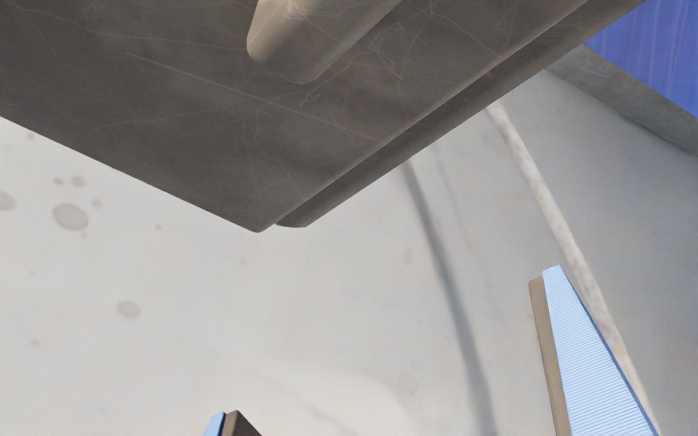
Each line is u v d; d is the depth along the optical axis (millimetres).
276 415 323
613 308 430
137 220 324
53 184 313
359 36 127
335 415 335
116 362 301
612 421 76
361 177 210
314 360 339
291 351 336
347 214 372
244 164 198
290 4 124
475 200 411
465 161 417
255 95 175
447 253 391
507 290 401
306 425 328
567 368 84
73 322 299
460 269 391
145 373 305
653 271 455
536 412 384
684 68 218
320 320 347
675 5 201
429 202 397
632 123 490
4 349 285
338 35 125
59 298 299
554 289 94
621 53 217
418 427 351
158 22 162
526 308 402
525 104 452
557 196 439
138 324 310
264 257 345
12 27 171
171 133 193
